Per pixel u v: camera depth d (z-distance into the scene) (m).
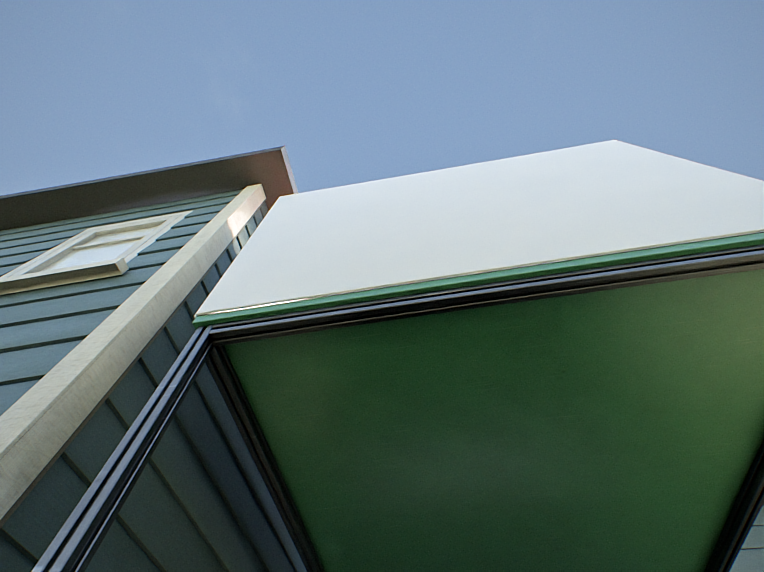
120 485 0.491
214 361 0.791
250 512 1.331
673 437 0.971
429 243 0.906
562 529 1.164
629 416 0.933
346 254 0.928
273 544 1.474
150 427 0.557
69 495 0.699
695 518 1.142
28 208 1.993
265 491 1.468
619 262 0.727
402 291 0.749
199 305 1.206
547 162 1.327
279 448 0.966
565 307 0.775
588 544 1.205
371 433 0.947
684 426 0.952
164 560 0.898
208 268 1.275
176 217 1.679
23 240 1.776
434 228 0.981
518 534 1.174
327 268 0.877
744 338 0.821
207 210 1.690
